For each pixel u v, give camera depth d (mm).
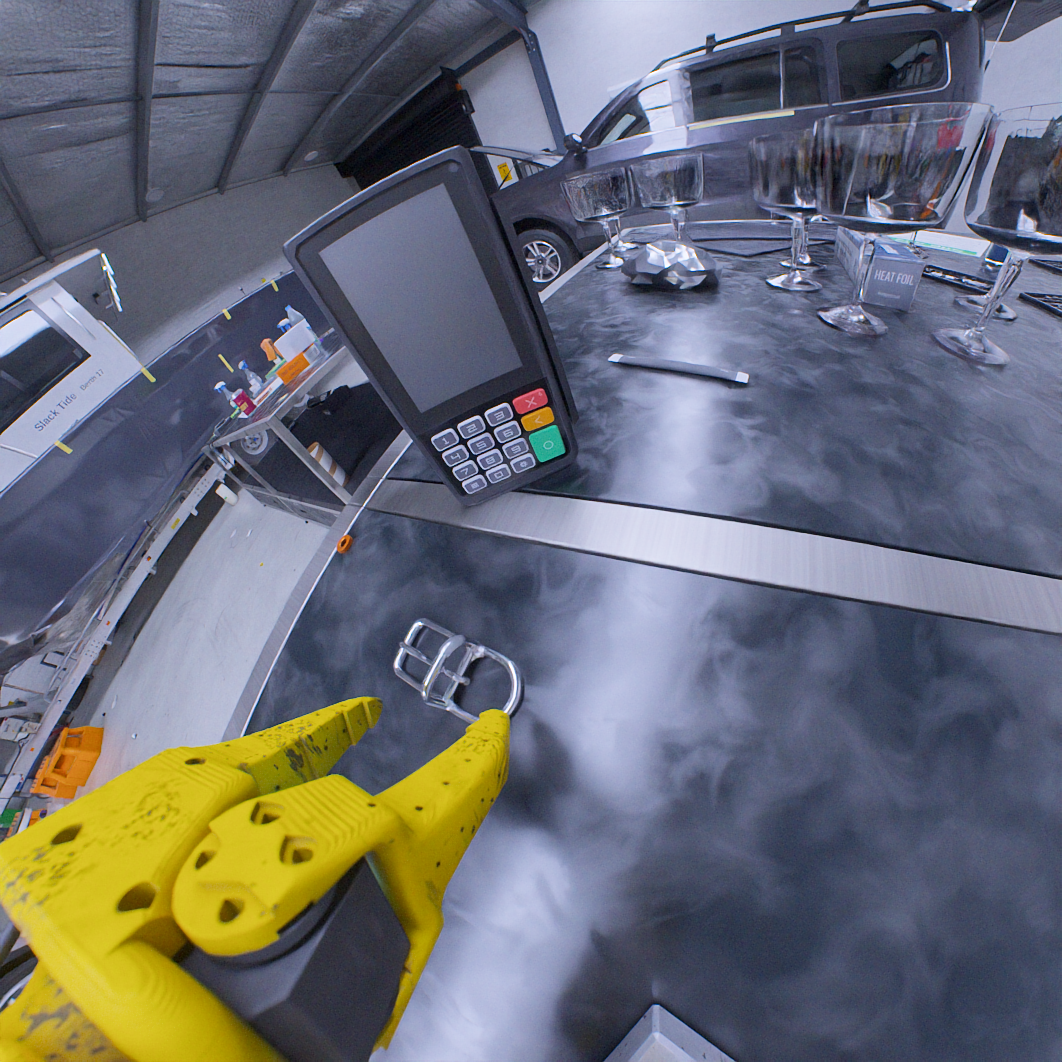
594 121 1505
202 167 2280
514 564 165
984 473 91
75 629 1671
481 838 93
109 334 1401
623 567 145
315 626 185
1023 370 104
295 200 4365
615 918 64
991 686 54
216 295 3879
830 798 64
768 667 100
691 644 116
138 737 1315
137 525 1961
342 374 4259
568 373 257
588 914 67
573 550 162
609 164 1738
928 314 175
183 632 1866
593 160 1758
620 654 124
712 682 105
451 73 2848
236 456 1381
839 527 116
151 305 2915
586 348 277
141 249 2422
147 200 1865
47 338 1225
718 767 86
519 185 2123
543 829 91
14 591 991
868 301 210
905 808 51
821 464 137
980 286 173
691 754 93
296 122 2641
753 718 92
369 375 121
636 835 81
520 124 3661
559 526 169
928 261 246
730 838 70
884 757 63
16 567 993
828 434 145
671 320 272
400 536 205
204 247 3297
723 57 869
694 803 82
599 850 81
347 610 183
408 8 1481
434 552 187
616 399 217
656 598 132
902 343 165
